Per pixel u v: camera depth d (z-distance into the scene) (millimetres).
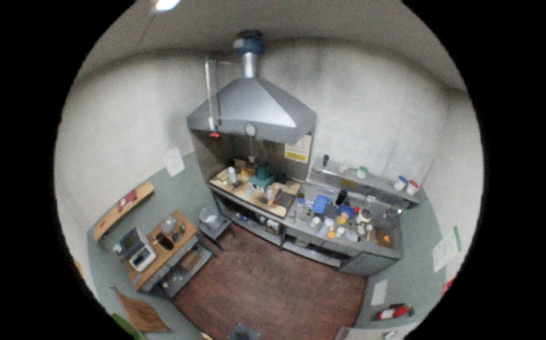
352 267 1148
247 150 1931
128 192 765
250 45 777
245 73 977
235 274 1446
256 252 1767
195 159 1491
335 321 731
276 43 946
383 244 1009
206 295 1103
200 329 595
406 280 425
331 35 642
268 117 769
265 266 1576
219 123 966
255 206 1430
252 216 2085
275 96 855
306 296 1155
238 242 1901
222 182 1715
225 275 1416
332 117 1134
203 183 1713
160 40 414
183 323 521
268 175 1567
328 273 1401
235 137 1919
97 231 318
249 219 2015
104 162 486
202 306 941
